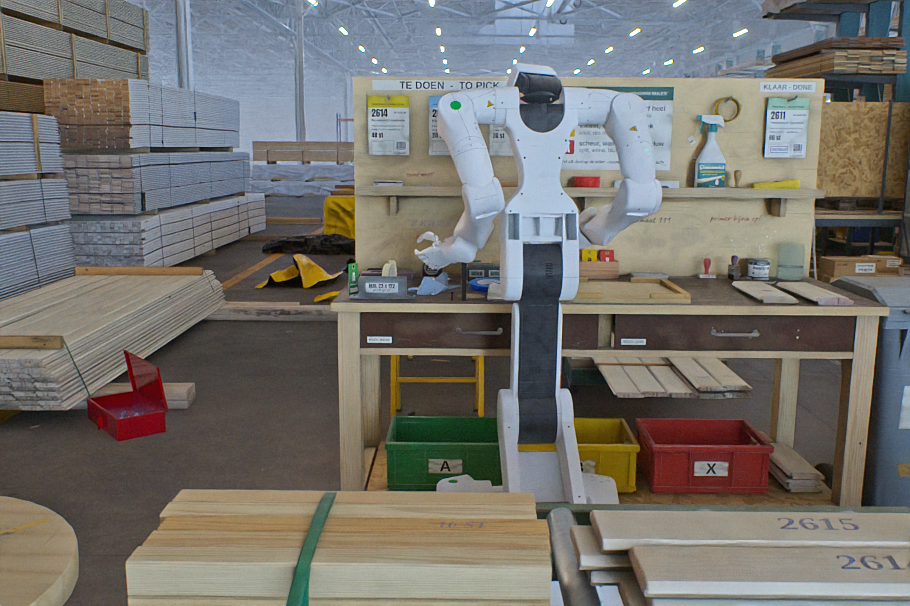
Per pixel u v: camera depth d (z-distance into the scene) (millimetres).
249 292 8259
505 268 2319
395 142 3155
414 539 1082
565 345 2696
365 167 3198
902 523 1182
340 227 12020
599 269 3164
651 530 1156
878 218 7770
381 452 3261
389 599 1026
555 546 1287
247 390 4945
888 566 1060
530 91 2327
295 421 4393
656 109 3148
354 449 2763
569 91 2325
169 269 6846
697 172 3117
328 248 11264
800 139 3141
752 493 2889
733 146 3170
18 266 7266
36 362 4209
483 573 1017
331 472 3708
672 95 3139
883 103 7591
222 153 11655
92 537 3080
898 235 10395
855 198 7913
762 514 1209
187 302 6295
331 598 1027
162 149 10582
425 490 2899
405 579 1019
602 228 2439
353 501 1197
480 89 2322
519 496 1218
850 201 7918
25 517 1348
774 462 3012
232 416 4468
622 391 3580
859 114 7610
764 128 3157
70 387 4337
